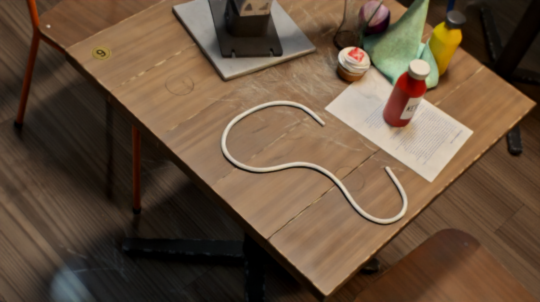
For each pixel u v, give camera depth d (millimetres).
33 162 2171
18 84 2341
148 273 2014
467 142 1478
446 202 2346
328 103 1479
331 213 1314
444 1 2984
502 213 2358
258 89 1469
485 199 2381
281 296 2041
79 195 2129
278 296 2039
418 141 1456
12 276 1941
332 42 1592
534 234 2328
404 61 1554
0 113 2259
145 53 1476
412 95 1393
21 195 2096
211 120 1398
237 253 2033
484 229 2306
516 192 2422
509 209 2373
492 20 2893
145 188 2182
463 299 1605
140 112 1381
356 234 1295
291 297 2044
